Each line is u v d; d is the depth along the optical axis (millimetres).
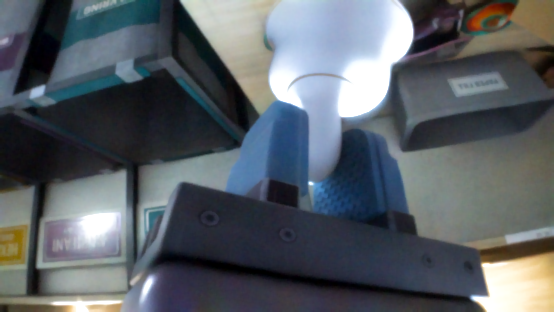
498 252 479
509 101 559
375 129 884
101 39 646
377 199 107
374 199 108
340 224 85
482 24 507
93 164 990
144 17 649
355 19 143
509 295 625
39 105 597
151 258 70
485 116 747
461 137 743
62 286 903
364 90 146
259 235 73
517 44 594
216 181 927
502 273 646
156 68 548
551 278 616
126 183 944
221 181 924
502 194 743
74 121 737
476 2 478
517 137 786
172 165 980
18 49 727
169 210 70
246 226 74
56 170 1016
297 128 111
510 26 539
